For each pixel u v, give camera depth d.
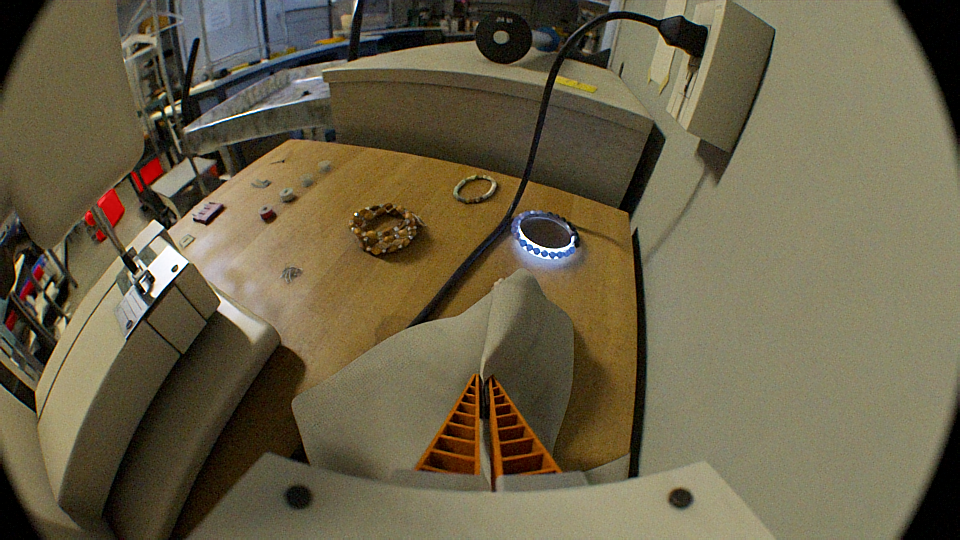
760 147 0.118
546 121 0.367
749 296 0.120
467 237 0.304
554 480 0.068
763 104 0.109
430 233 0.304
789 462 0.051
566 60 0.695
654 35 0.379
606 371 0.211
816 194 0.070
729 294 0.141
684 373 0.168
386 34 2.084
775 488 0.051
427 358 0.196
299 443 0.156
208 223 0.299
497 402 0.134
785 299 0.089
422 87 0.386
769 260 0.107
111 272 0.118
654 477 0.051
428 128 0.436
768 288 0.104
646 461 0.165
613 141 0.349
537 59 0.582
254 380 0.179
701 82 0.137
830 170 0.057
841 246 0.053
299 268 0.256
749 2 0.087
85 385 0.058
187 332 0.139
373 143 0.490
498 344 0.155
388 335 0.221
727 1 0.081
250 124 0.613
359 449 0.153
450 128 0.425
